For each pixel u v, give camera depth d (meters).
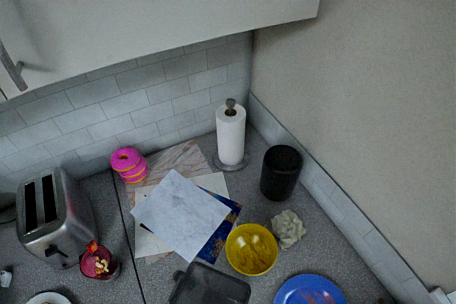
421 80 0.377
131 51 0.361
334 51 0.531
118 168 0.794
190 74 0.811
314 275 0.645
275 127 0.896
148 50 0.373
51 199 0.675
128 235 0.751
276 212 0.796
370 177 0.566
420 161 0.429
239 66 0.882
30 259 0.688
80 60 0.334
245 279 0.662
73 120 0.724
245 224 0.706
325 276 0.658
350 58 0.499
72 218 0.609
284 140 0.870
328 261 0.686
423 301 0.499
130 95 0.761
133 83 0.738
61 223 0.577
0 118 0.602
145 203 0.823
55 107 0.668
